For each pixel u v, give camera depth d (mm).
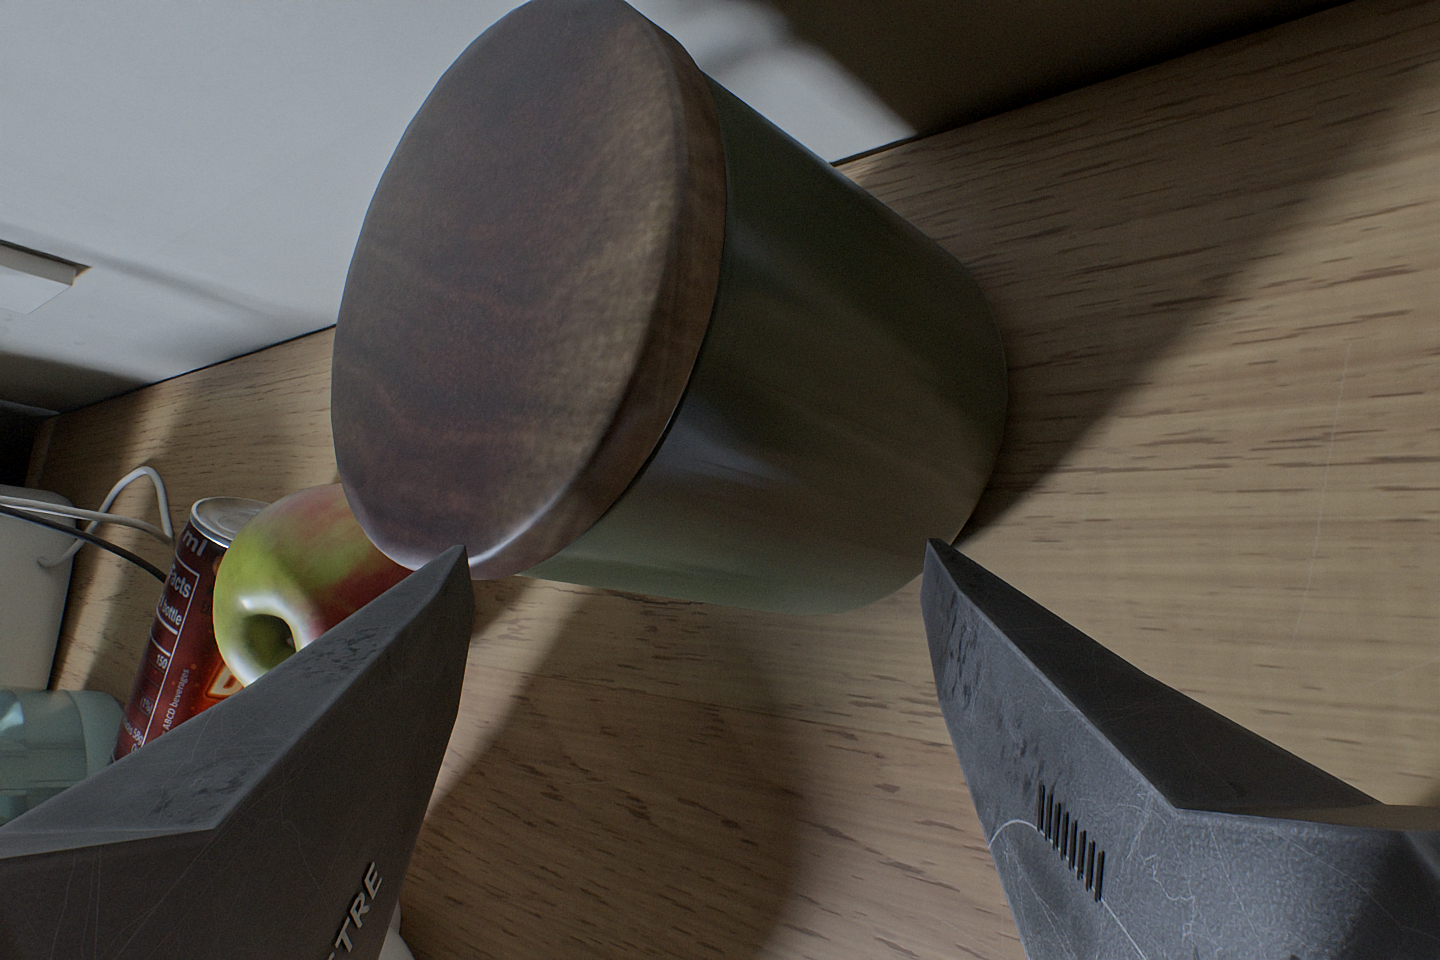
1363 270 155
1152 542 171
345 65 223
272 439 453
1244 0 171
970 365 174
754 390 134
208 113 253
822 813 208
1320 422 156
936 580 121
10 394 702
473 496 138
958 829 186
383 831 100
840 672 211
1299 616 153
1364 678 146
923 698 196
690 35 198
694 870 230
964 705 112
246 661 286
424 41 211
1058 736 90
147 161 286
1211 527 164
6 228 356
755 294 130
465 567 123
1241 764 78
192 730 83
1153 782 76
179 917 68
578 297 128
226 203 311
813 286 140
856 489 159
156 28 217
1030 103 209
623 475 127
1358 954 56
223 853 73
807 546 164
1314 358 158
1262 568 158
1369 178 157
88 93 249
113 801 74
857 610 211
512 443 133
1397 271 152
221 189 301
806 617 220
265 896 79
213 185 298
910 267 164
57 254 379
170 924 67
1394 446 148
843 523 164
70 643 622
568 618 280
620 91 130
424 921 302
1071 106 196
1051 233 195
